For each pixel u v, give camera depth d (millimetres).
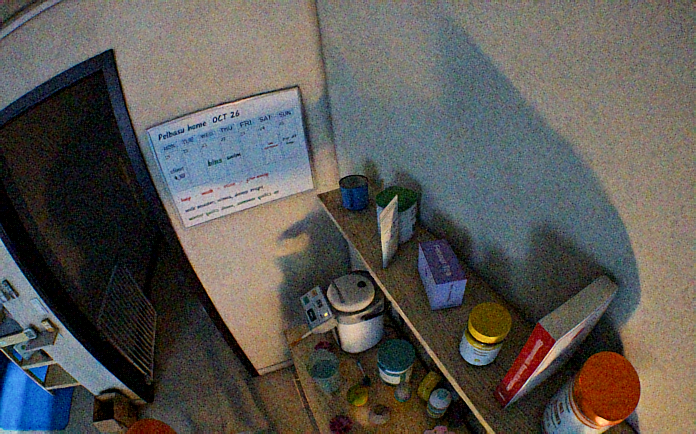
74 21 612
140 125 937
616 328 292
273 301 1619
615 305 293
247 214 1311
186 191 1131
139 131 945
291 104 1143
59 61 654
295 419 1604
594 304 267
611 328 301
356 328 1022
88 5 611
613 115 244
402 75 652
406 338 1180
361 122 965
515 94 383
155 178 1058
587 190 314
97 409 1302
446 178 631
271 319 1682
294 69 1086
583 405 227
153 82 885
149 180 1040
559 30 266
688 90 139
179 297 2628
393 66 672
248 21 922
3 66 507
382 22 638
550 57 299
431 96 582
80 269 1585
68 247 1498
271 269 1508
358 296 1024
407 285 616
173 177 1080
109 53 742
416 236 753
